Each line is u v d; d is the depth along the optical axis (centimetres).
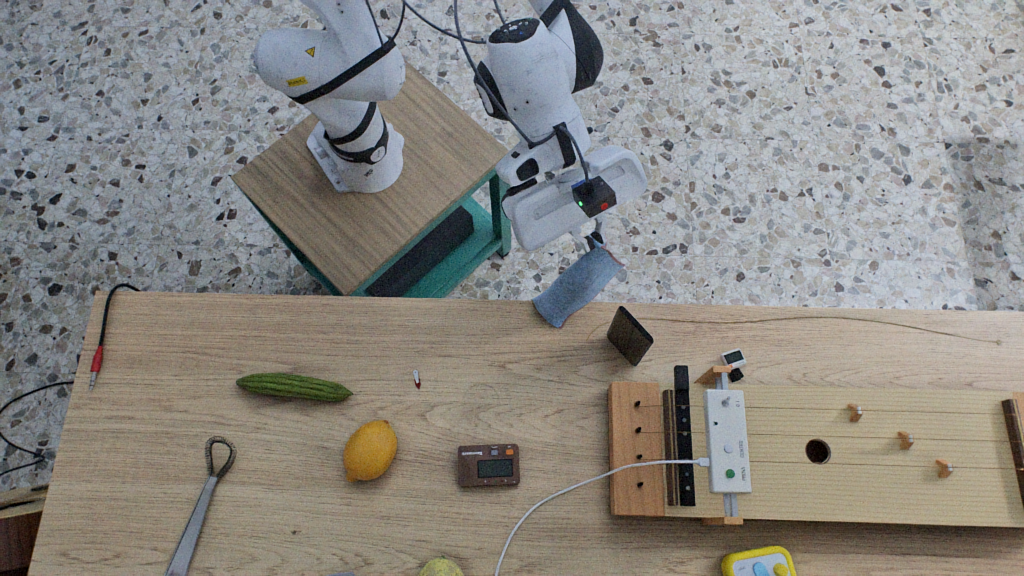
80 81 225.0
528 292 198.7
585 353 114.6
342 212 144.9
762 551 100.6
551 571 103.5
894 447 103.4
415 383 113.0
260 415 111.9
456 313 117.2
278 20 232.1
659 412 105.6
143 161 214.8
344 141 129.7
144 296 119.0
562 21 92.9
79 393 113.5
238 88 223.3
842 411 105.2
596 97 220.3
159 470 109.2
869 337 114.8
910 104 217.8
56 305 199.4
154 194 210.9
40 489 152.5
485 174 148.5
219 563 104.5
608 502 106.7
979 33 226.4
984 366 112.9
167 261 203.5
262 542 105.4
